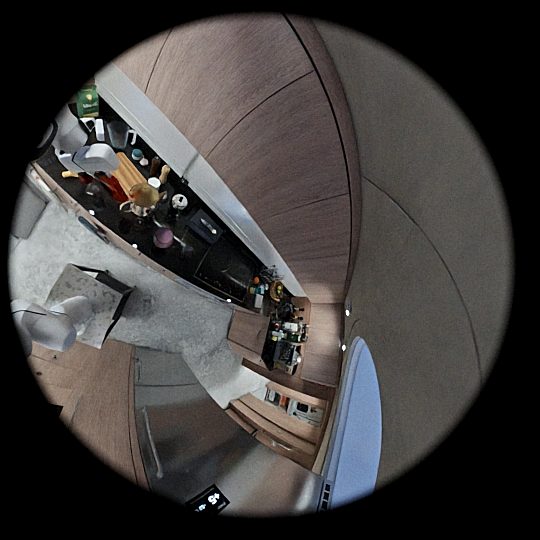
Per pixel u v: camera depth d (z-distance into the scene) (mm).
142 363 525
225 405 1325
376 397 220
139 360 532
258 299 1280
